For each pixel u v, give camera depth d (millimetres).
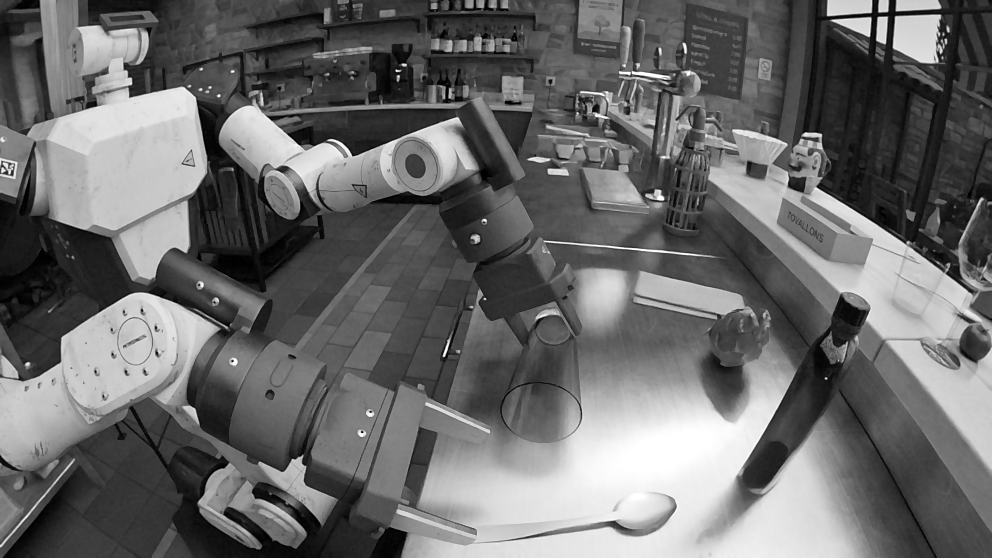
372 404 278
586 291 688
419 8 3362
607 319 615
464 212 428
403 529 250
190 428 527
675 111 1078
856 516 272
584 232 924
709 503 327
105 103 344
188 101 451
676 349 549
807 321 561
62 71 1506
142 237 416
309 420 245
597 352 543
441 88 3438
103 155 321
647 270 767
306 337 1923
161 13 3351
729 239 896
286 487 570
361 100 3804
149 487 1005
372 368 1763
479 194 422
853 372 426
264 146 546
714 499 330
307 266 2597
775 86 3279
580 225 962
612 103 3066
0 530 471
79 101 1710
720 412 436
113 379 180
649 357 534
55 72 1495
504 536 306
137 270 414
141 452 1126
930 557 198
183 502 845
